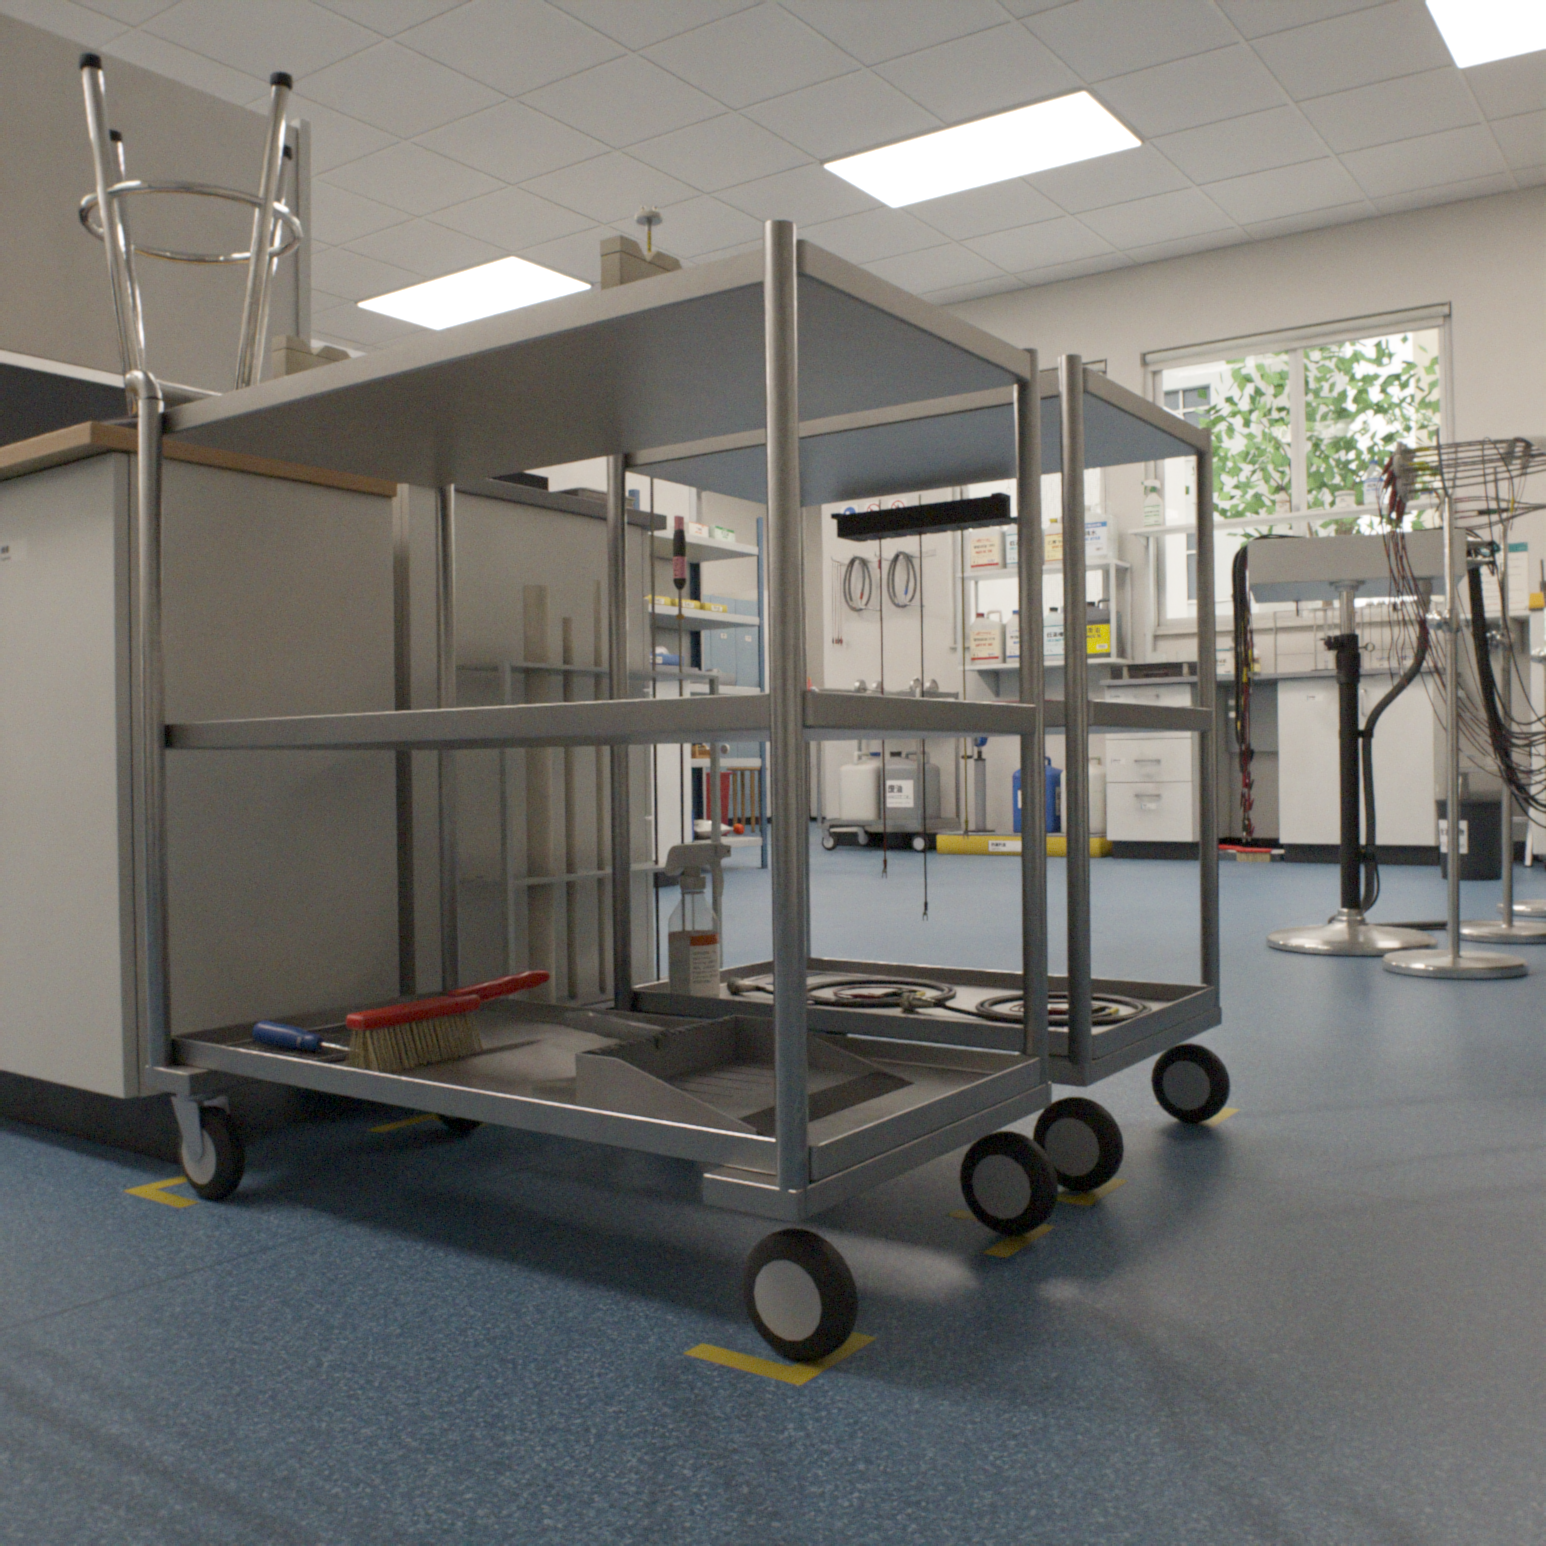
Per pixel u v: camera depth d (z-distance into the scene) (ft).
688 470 6.293
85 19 15.719
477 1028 5.745
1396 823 20.525
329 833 6.174
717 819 7.802
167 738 5.174
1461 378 21.617
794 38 16.632
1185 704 22.272
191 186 5.742
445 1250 4.581
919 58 17.146
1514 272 21.156
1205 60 17.190
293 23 16.006
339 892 6.214
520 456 5.648
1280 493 22.682
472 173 20.325
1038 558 4.684
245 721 4.907
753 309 3.871
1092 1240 4.595
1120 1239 4.598
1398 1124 5.964
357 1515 2.913
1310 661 22.984
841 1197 3.705
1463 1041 7.689
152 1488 3.016
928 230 22.826
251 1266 4.430
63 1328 3.911
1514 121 18.759
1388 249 22.177
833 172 20.393
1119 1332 3.834
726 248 23.492
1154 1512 2.885
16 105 8.012
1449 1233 4.561
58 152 8.221
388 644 6.440
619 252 4.022
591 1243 4.642
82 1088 5.567
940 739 26.808
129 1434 3.271
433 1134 6.070
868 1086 4.552
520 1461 3.152
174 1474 3.081
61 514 5.597
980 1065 4.786
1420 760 20.328
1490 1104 6.264
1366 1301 4.003
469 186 20.784
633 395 4.752
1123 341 24.677
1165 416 5.656
